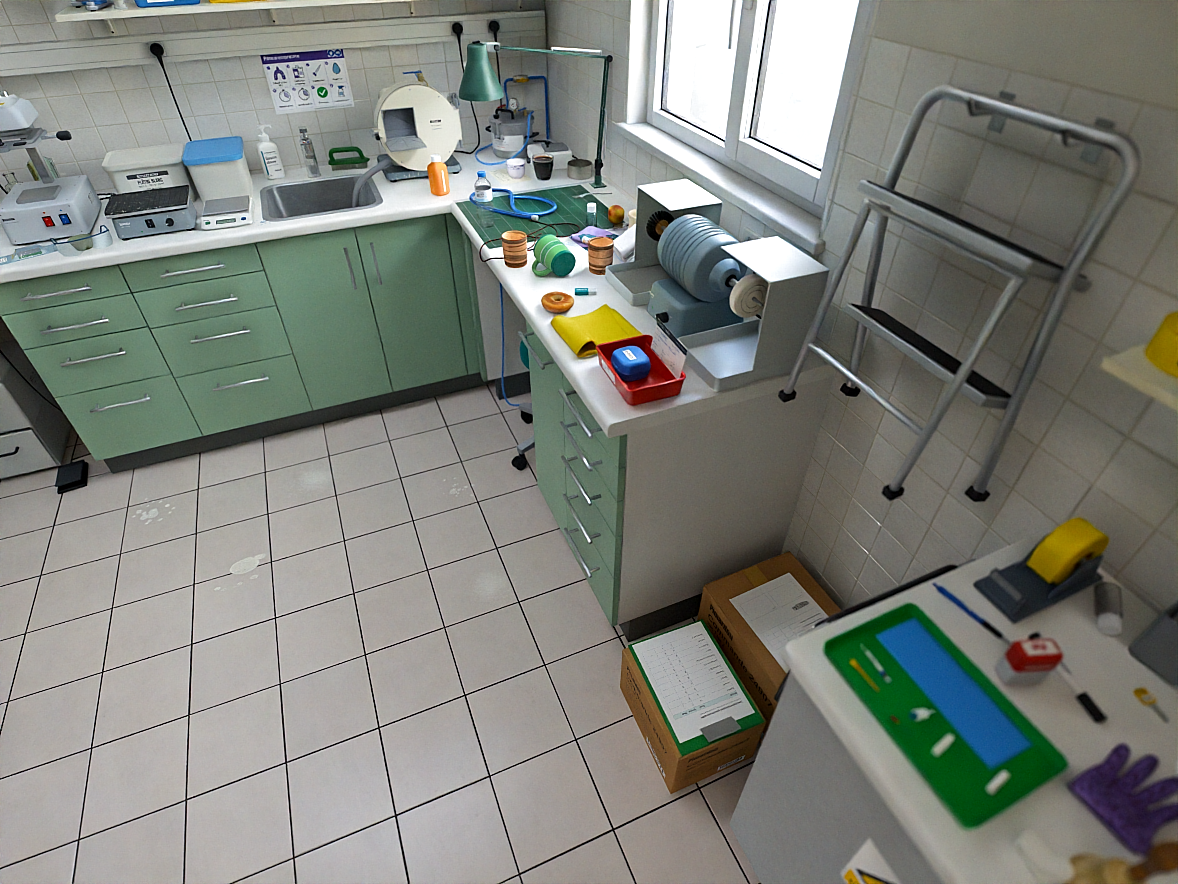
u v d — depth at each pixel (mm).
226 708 1816
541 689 1872
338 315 2466
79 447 2661
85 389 2252
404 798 1641
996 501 1253
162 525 2338
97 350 2192
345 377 2636
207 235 2116
